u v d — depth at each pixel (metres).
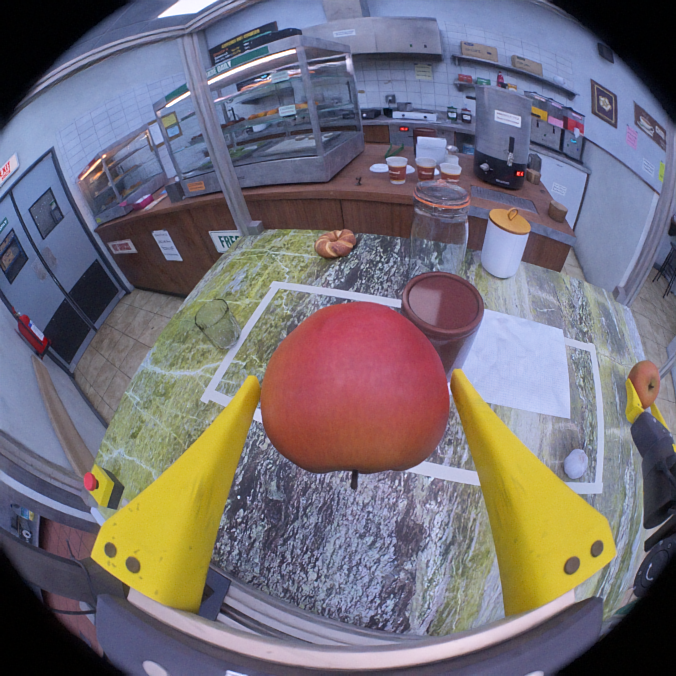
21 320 0.851
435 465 0.361
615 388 0.345
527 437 0.353
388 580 0.264
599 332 0.431
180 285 1.898
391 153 1.119
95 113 0.963
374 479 0.364
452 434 0.385
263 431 0.431
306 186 0.935
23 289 1.032
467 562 0.258
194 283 1.790
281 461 0.397
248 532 0.327
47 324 1.403
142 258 1.788
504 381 0.419
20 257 2.282
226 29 1.312
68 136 0.829
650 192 0.494
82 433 0.810
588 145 1.120
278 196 0.966
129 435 0.443
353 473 0.088
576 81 0.727
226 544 0.314
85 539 0.822
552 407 0.369
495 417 0.066
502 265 0.526
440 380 0.081
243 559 0.298
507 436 0.059
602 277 1.347
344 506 0.344
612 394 0.341
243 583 0.266
